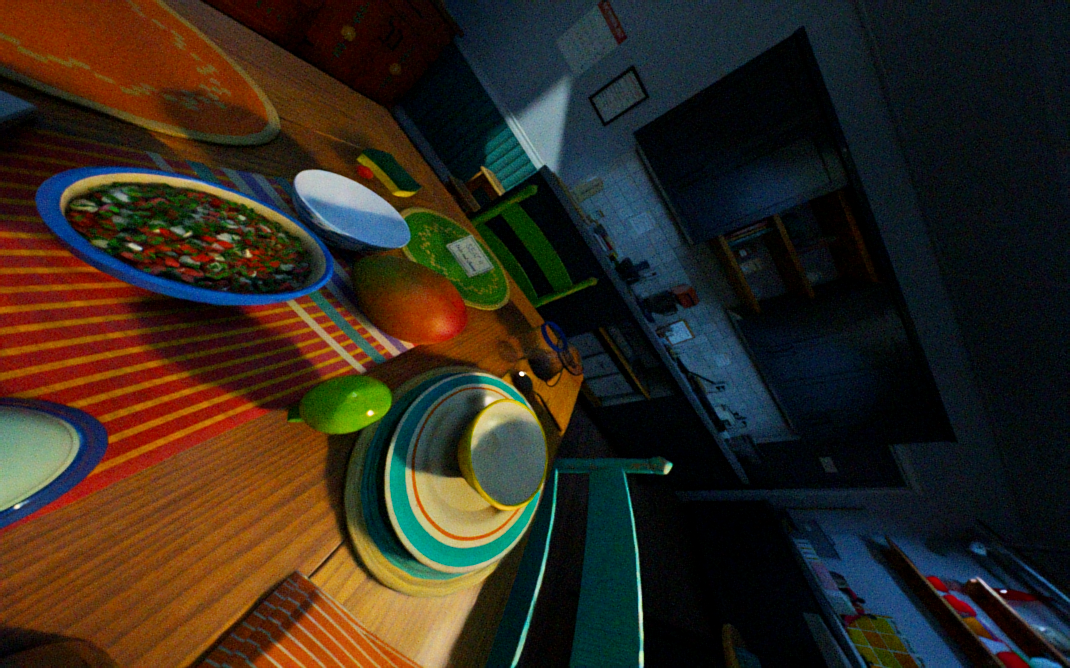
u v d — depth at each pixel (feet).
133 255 0.499
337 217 1.077
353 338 0.927
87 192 0.502
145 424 0.517
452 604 0.781
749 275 6.623
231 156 0.907
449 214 1.965
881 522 8.663
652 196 6.442
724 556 8.592
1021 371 5.260
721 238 5.740
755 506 9.583
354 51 5.137
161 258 0.539
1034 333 4.722
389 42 5.213
